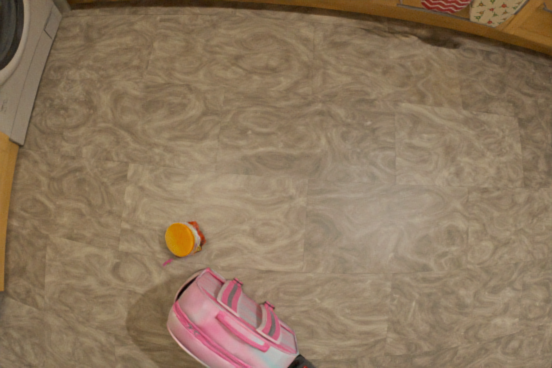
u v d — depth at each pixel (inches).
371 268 44.11
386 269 44.08
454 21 53.73
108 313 40.79
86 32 53.49
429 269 44.07
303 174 47.68
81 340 39.08
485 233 45.61
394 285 43.41
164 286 42.53
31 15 44.26
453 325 41.43
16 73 42.98
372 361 40.03
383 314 42.17
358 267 44.13
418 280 43.60
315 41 53.80
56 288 41.17
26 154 46.87
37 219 44.02
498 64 54.44
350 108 50.70
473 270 43.93
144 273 42.90
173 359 39.41
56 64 51.60
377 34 54.71
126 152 47.71
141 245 44.01
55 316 39.80
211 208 45.93
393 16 55.41
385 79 52.32
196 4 55.33
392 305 42.55
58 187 45.68
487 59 54.58
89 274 42.28
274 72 51.97
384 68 52.88
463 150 49.39
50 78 50.82
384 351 40.50
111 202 45.52
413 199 47.02
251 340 24.82
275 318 33.69
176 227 41.16
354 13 55.76
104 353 38.82
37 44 47.71
